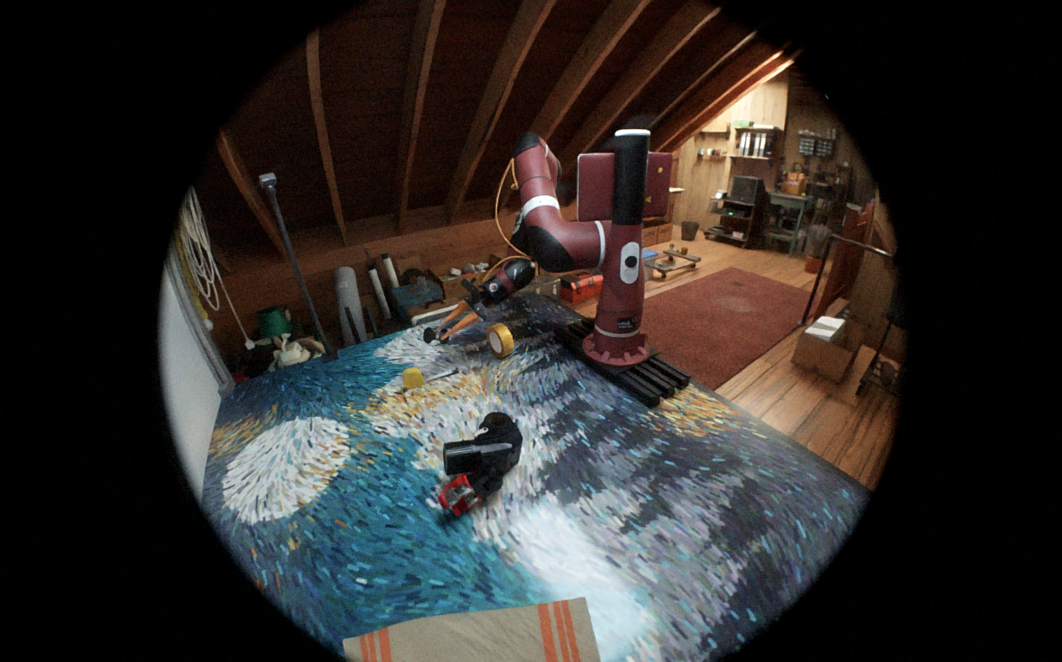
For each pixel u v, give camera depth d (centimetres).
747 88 226.4
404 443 79.8
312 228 244.6
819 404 175.2
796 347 206.1
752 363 213.9
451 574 53.3
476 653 42.5
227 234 200.0
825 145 548.0
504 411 88.3
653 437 78.0
